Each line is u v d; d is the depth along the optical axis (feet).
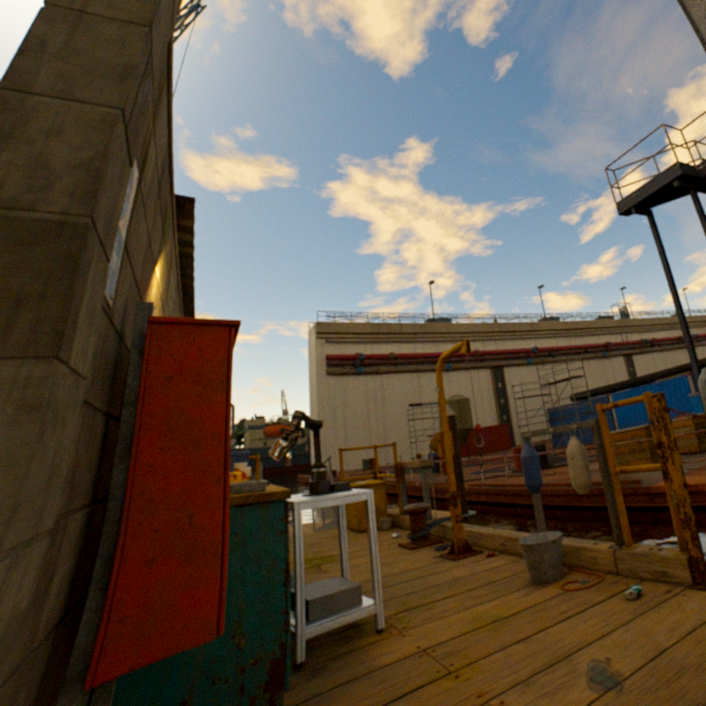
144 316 4.345
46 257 2.044
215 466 3.837
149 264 5.756
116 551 3.215
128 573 3.190
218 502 3.711
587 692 4.825
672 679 4.785
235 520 5.774
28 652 2.608
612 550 8.632
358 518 17.375
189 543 3.461
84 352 2.311
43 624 2.771
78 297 2.126
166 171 6.396
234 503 5.822
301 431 8.035
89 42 2.645
